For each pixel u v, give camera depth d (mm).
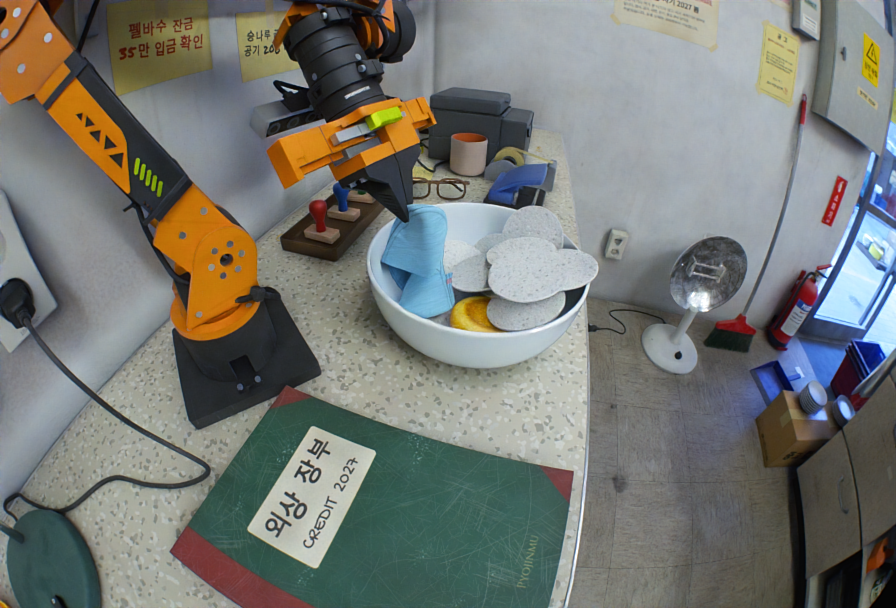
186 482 211
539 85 1149
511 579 160
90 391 159
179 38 299
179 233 223
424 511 207
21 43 80
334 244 518
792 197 910
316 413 274
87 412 245
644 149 1126
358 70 248
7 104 130
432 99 761
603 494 799
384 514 204
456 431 281
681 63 897
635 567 578
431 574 167
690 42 838
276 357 325
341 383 322
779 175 904
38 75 101
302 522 194
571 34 1004
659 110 1026
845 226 789
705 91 908
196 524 175
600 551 649
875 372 323
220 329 263
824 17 425
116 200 285
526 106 1210
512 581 158
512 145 751
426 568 170
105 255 281
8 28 65
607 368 1206
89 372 263
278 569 160
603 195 1286
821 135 708
